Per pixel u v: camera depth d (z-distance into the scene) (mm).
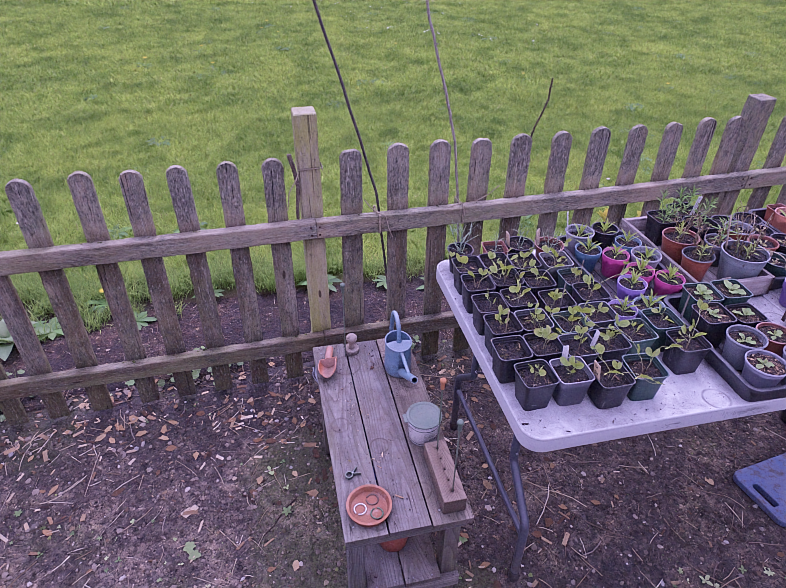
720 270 1758
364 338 2385
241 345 2271
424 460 1593
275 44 7294
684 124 5077
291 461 2130
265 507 1975
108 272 1974
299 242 3366
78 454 2149
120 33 7624
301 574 1791
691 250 1782
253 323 2246
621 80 6074
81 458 2134
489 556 1847
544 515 1968
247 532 1900
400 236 2194
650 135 4866
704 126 2269
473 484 2064
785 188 2572
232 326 2761
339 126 4904
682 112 5335
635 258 1762
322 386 1817
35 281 2921
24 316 1987
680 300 1635
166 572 1793
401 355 1784
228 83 5895
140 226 1911
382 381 1839
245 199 3815
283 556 1837
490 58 6734
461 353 2627
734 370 1402
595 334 1433
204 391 2413
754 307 1567
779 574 1825
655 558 1854
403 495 1503
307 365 2545
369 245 3342
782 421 2336
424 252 3270
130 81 5805
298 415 2313
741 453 2202
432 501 1490
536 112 5316
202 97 5528
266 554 1842
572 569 1819
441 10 9247
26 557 1829
